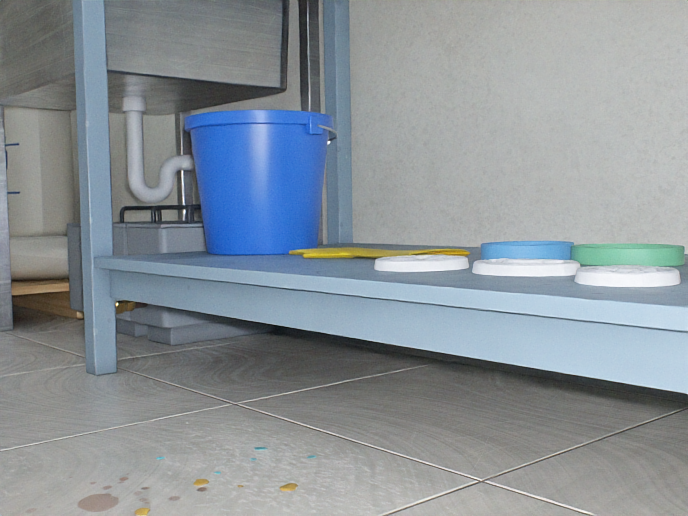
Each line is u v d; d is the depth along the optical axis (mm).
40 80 1624
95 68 1355
